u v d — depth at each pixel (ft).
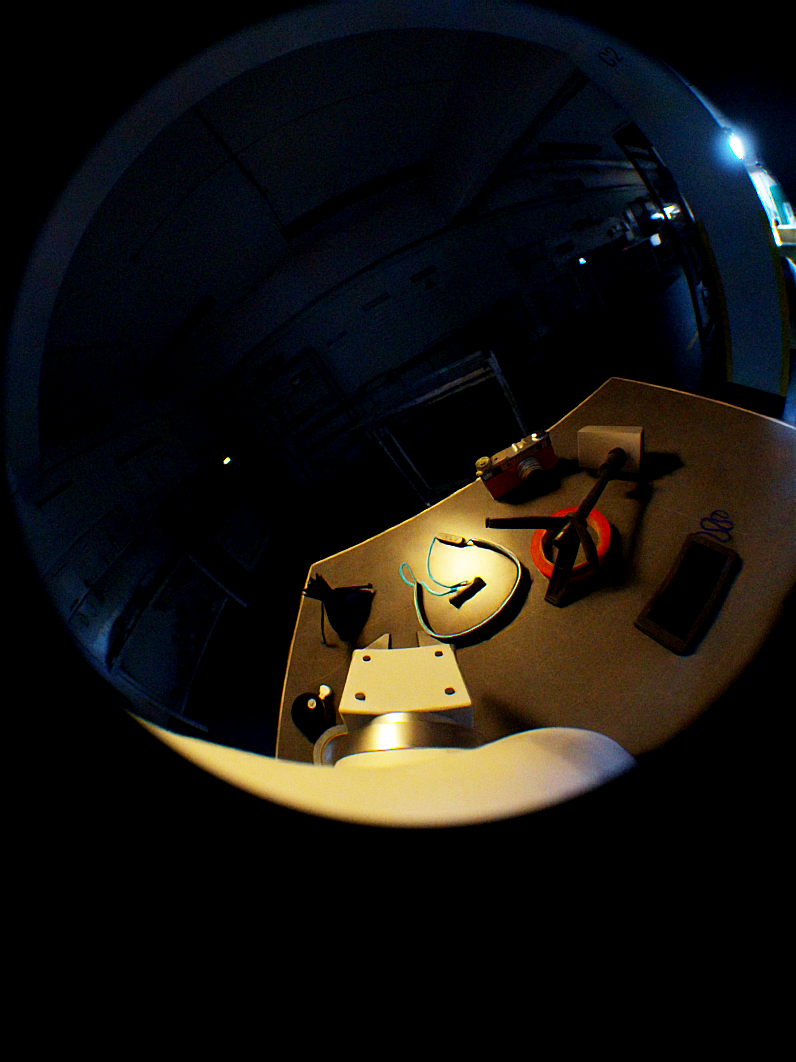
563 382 7.424
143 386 4.702
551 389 7.538
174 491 4.841
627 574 0.519
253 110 1.462
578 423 1.429
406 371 11.520
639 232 11.123
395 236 9.512
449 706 0.199
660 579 0.402
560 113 3.873
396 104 3.103
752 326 1.169
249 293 9.108
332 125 3.162
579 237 10.881
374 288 10.435
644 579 0.452
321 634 0.915
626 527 0.677
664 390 1.058
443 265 10.567
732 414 0.526
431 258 10.417
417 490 4.706
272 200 4.910
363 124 3.575
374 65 1.447
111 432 4.086
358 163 5.348
